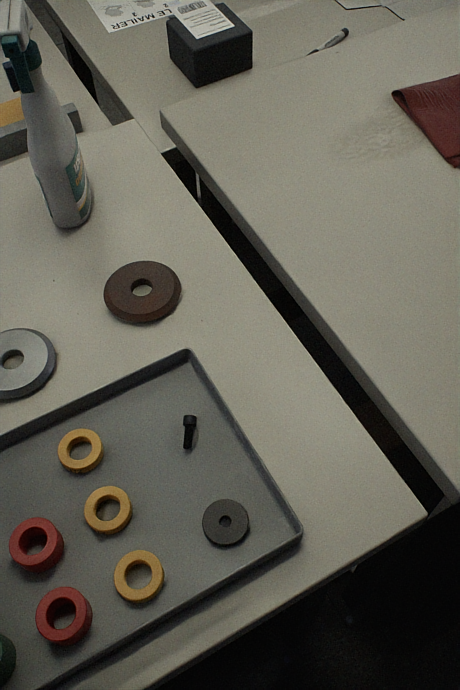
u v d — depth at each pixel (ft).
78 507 2.100
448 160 2.962
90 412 2.288
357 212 2.806
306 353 2.417
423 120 3.091
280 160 2.996
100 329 2.494
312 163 2.981
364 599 4.522
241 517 2.041
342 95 3.249
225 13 3.819
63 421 2.270
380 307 2.526
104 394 2.295
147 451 2.202
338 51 3.453
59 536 1.991
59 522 2.074
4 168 3.002
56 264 2.678
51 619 1.890
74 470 2.136
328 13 4.236
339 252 2.684
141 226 2.786
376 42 3.491
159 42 4.093
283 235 2.742
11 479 2.156
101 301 2.568
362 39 3.509
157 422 2.261
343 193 2.871
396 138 3.064
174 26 3.755
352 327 2.477
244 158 3.008
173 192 2.895
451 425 2.244
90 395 2.254
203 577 1.972
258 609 1.928
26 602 1.942
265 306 2.539
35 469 2.174
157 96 3.795
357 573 4.084
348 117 3.155
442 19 3.598
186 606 1.905
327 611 4.682
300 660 4.511
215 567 1.987
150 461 2.182
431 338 2.443
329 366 5.049
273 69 3.377
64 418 2.273
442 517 5.042
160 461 2.181
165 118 3.188
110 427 2.254
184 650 1.871
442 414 2.268
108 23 4.217
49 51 4.063
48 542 1.953
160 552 2.016
